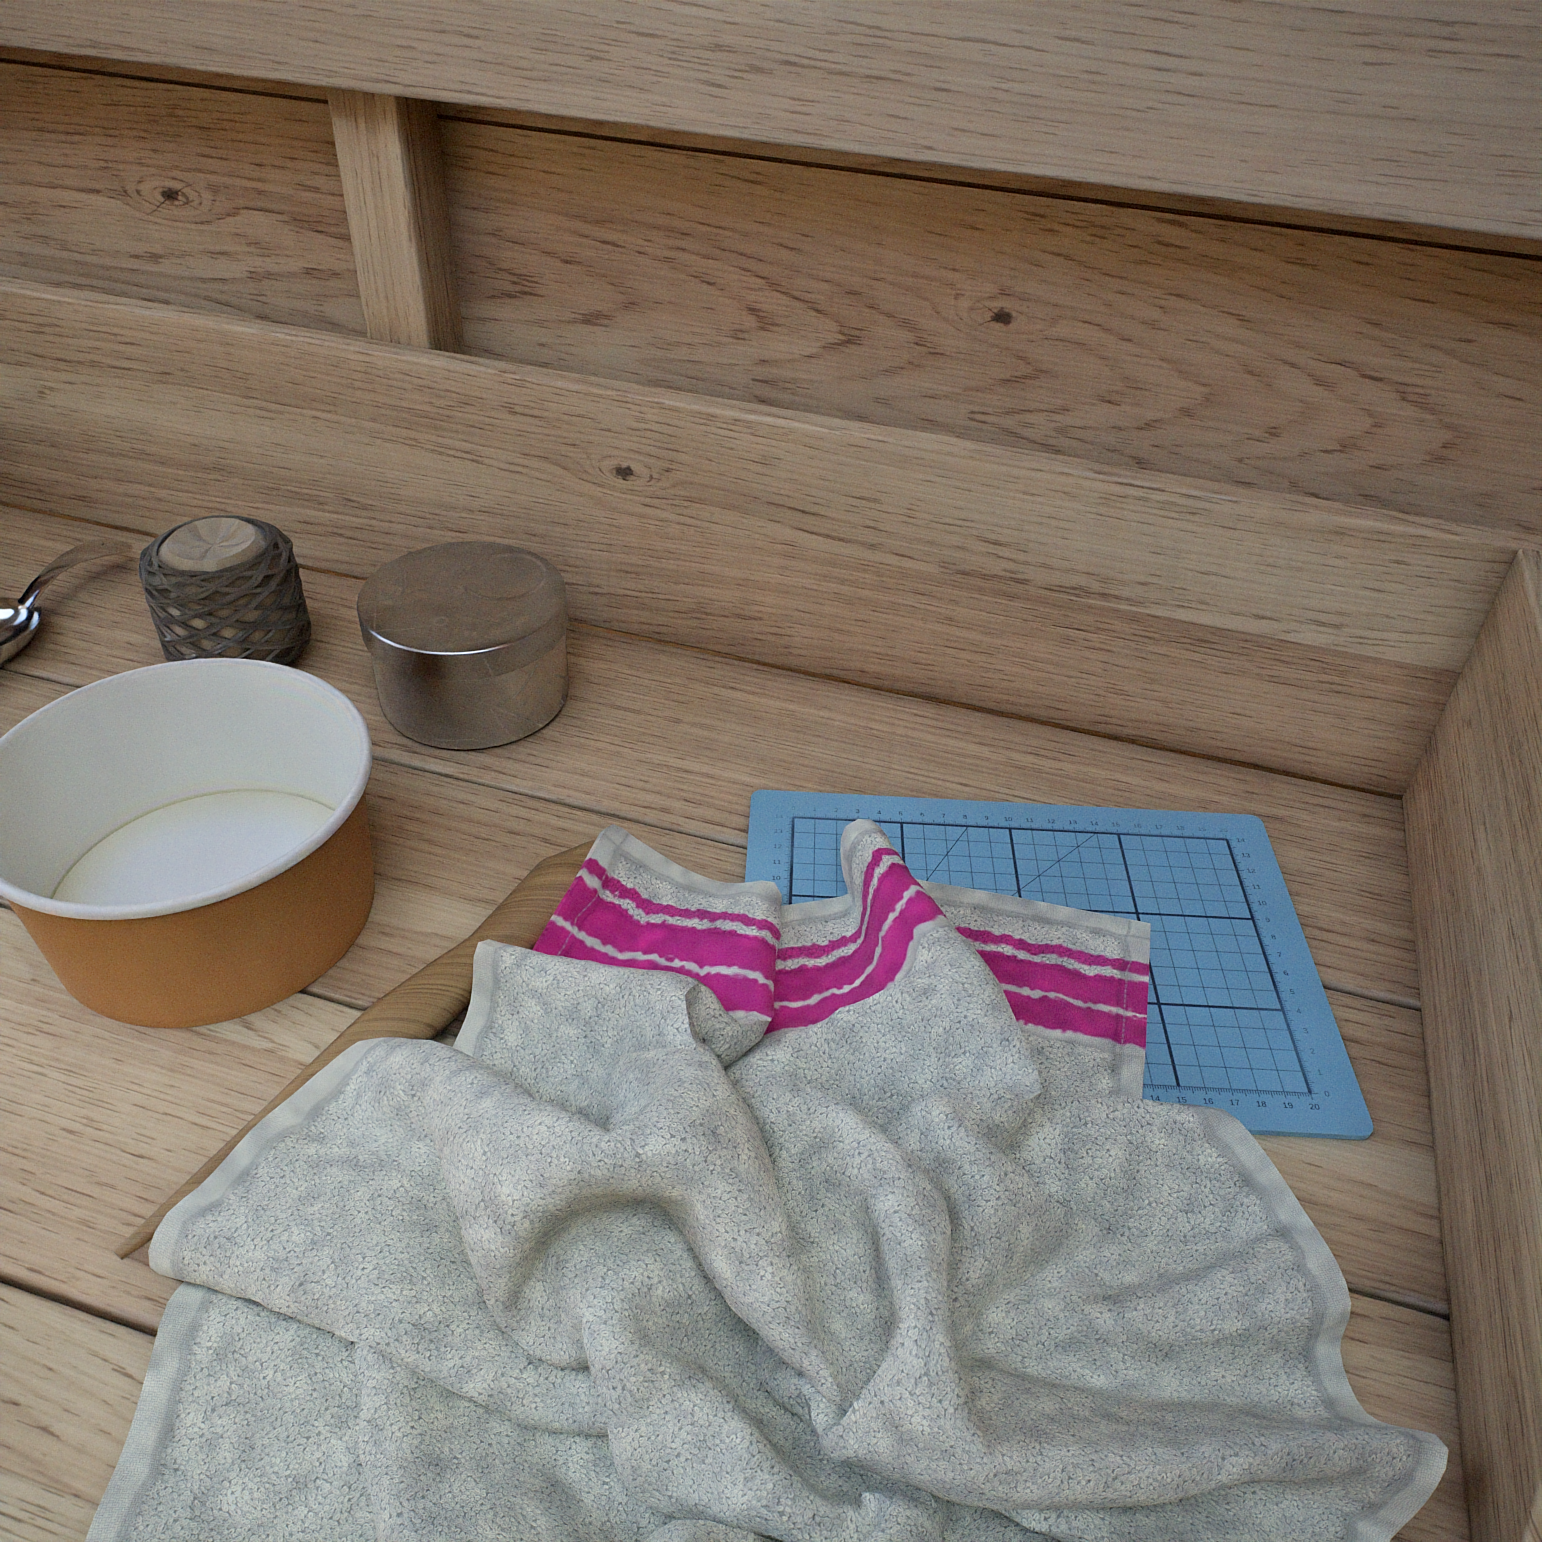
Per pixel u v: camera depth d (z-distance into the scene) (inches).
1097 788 25.00
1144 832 23.93
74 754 21.61
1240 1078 19.84
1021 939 21.61
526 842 23.35
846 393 25.43
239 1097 19.12
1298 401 23.00
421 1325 15.26
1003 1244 16.04
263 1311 16.15
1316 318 22.08
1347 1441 14.43
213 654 25.53
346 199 24.52
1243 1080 19.82
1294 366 22.66
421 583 25.23
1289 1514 15.11
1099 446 24.58
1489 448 22.54
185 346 27.05
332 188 25.98
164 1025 19.93
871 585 25.69
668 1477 14.23
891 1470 13.91
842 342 24.82
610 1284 14.80
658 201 24.19
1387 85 18.02
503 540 27.71
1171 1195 17.63
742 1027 18.76
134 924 18.21
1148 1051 20.17
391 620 24.26
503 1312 15.08
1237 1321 15.91
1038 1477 13.49
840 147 20.65
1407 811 24.41
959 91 19.65
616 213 24.57
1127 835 23.86
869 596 25.86
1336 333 22.13
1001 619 25.29
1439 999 20.30
